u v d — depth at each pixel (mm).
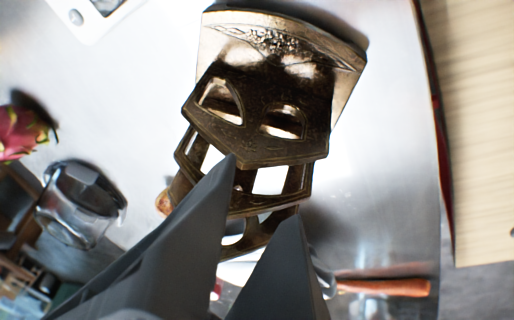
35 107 335
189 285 72
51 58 271
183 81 261
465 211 433
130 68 262
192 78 257
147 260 69
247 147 175
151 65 255
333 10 187
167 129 312
